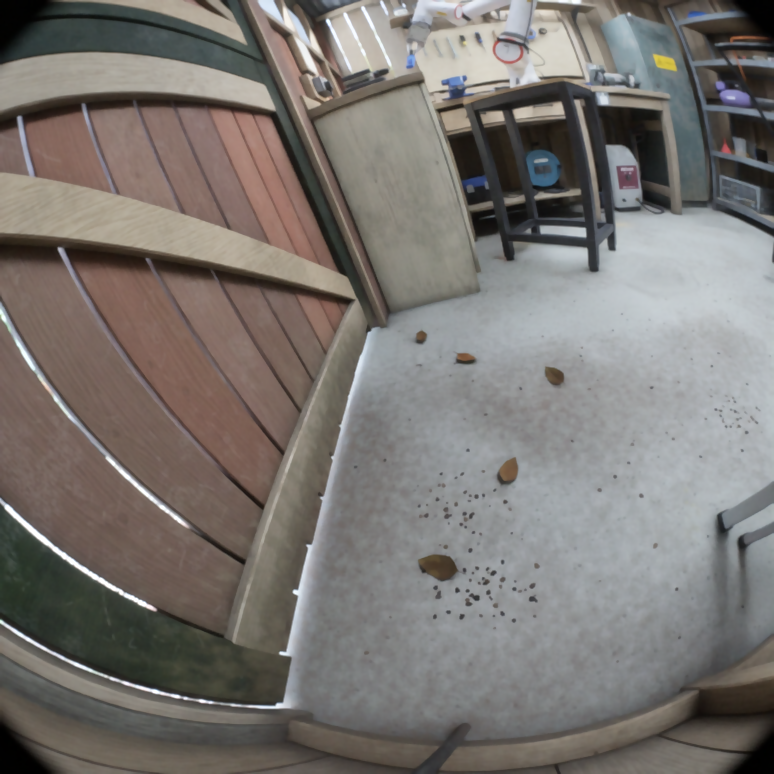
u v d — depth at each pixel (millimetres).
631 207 1560
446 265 1165
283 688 321
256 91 552
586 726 179
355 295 1056
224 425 430
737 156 766
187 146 376
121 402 270
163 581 256
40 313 173
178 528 305
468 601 418
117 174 250
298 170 786
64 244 188
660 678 188
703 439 431
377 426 816
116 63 153
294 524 499
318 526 630
